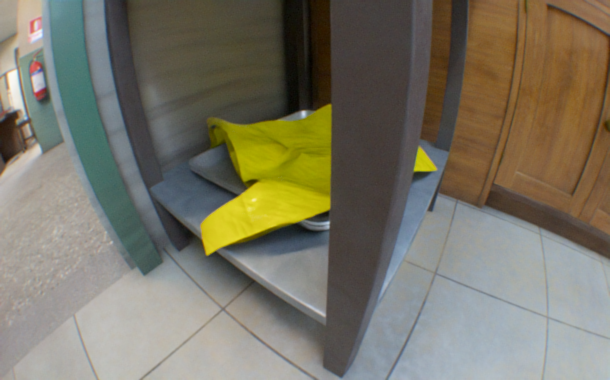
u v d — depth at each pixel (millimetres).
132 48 318
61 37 175
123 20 249
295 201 286
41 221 596
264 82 626
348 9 76
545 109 380
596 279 314
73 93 235
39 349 224
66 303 349
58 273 414
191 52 424
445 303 388
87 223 597
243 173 394
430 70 529
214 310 399
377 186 111
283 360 326
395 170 101
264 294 432
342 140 110
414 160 123
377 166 106
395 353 324
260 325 378
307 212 278
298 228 317
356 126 102
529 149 453
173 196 387
